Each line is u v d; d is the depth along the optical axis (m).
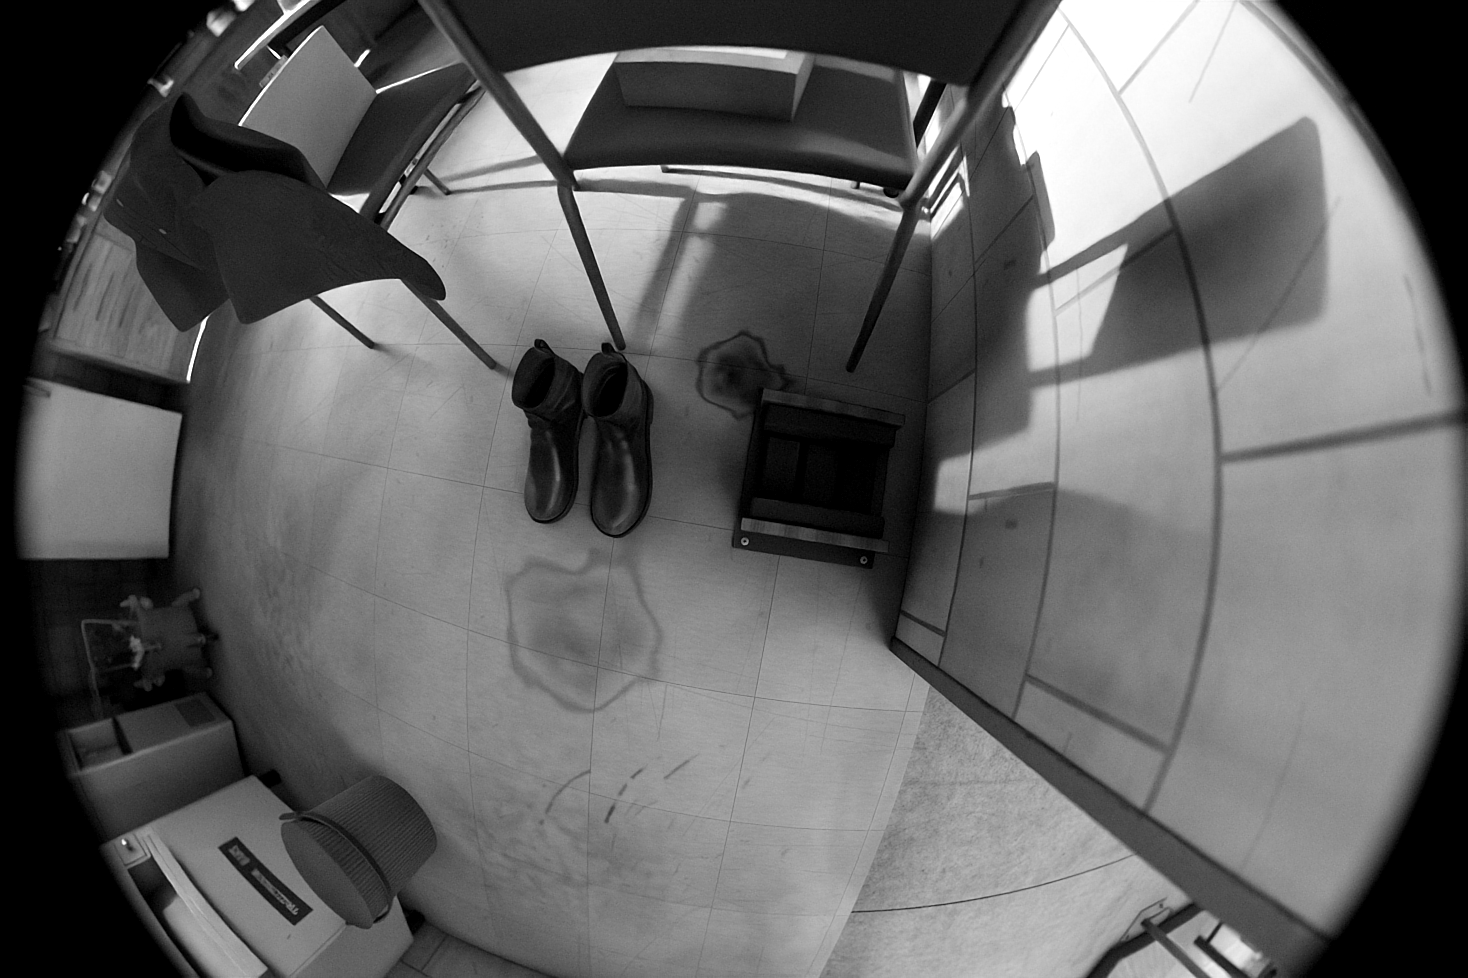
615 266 0.807
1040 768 0.295
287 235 0.210
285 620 0.768
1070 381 0.362
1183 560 0.204
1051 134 0.329
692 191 0.816
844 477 0.749
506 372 0.797
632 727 0.767
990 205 0.526
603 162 0.369
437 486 0.786
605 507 0.730
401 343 0.801
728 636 0.776
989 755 0.764
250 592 0.769
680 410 0.793
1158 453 0.239
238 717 0.745
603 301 0.639
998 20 0.120
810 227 0.812
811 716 0.769
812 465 0.749
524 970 0.706
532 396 0.677
